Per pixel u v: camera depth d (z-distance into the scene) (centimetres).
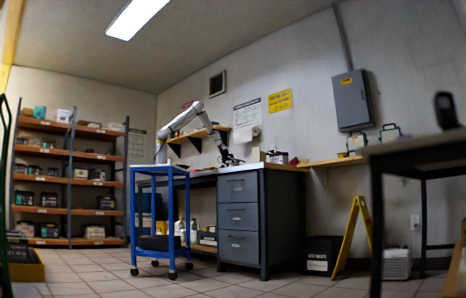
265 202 210.7
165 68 383.5
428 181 173.0
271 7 254.9
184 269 244.0
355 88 215.2
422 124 180.2
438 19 166.9
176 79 421.8
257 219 210.2
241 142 300.5
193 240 290.7
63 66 343.8
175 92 434.4
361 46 222.1
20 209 263.7
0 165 137.2
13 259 146.4
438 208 164.3
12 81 307.5
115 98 422.0
